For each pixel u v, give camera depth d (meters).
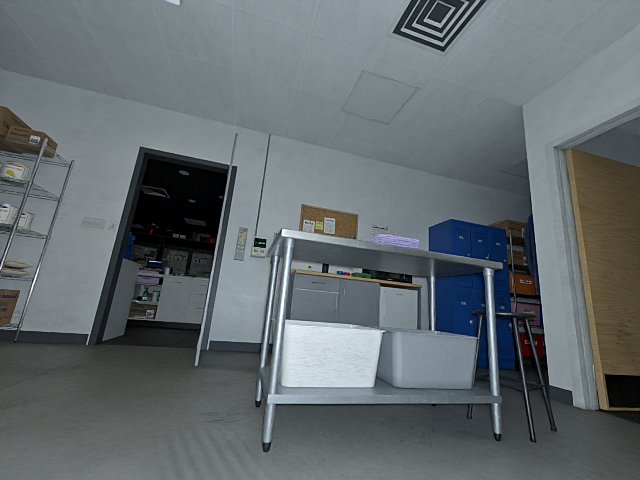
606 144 2.884
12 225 2.431
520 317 1.529
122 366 2.022
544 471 1.069
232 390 1.702
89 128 3.071
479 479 0.975
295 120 3.346
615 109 2.048
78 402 1.325
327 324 1.611
